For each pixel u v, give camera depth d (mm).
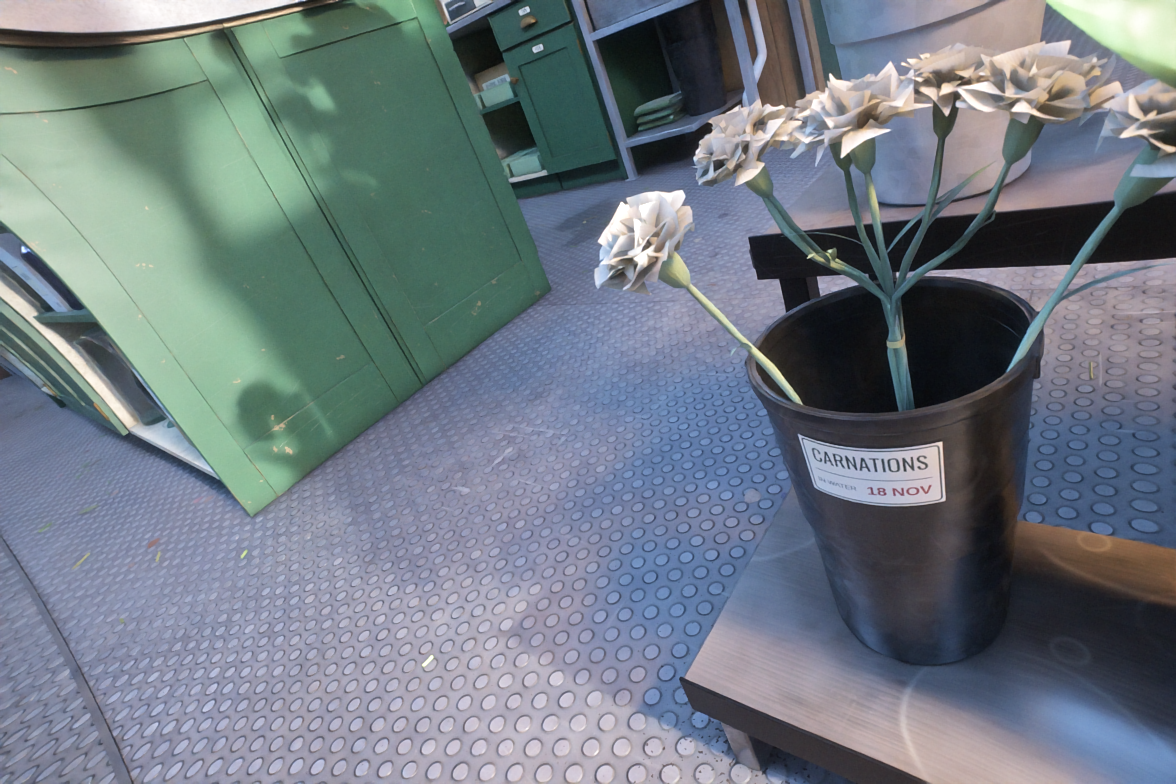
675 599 728
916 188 489
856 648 477
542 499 984
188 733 811
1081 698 397
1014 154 315
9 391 3834
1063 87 285
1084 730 384
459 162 1610
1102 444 700
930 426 316
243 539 1211
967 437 325
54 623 1175
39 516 1727
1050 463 704
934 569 385
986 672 426
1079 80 277
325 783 674
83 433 2372
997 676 422
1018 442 347
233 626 979
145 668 963
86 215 1043
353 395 1425
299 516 1212
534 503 982
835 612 510
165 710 865
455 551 949
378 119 1436
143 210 1101
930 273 1171
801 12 2581
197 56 1146
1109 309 898
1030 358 319
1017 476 362
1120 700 392
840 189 596
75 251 1032
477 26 3134
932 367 458
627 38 2832
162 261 1129
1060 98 290
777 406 365
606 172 3000
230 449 1236
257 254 1256
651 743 592
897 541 375
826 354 473
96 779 803
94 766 823
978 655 438
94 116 1047
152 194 1110
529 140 3773
